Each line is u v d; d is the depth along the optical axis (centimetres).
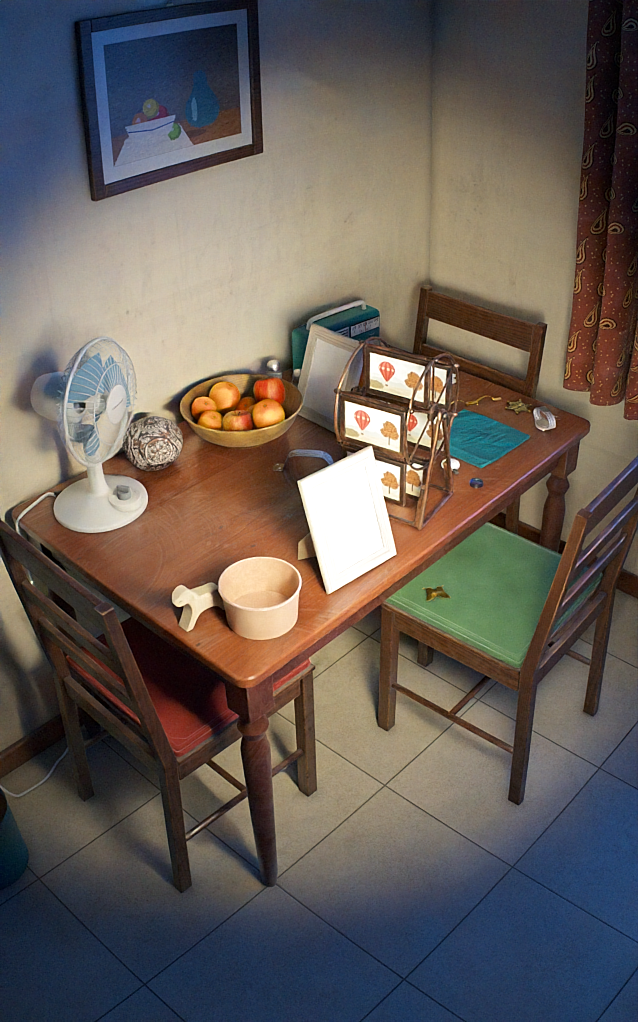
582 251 232.1
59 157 183.8
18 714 234.5
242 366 249.1
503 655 206.6
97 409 189.4
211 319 234.4
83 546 195.0
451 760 239.4
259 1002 182.7
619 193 214.8
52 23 168.6
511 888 205.1
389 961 190.6
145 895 206.5
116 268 206.6
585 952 188.6
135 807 228.7
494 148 256.9
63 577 164.4
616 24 198.4
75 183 189.4
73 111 181.4
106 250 202.5
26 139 176.2
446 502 204.7
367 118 246.8
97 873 211.4
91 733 245.3
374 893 206.3
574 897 201.4
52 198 186.7
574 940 191.6
